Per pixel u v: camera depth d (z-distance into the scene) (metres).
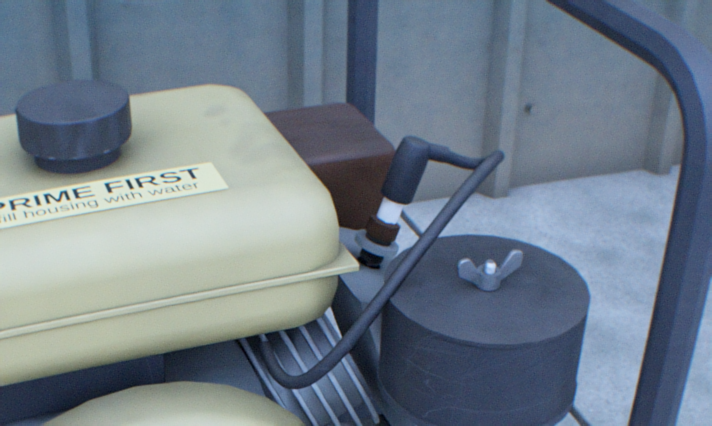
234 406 0.575
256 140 0.581
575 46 1.212
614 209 1.265
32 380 0.577
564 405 0.562
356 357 0.722
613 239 1.211
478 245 0.588
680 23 1.212
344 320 0.694
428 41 1.157
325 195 0.548
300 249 0.543
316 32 1.094
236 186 0.540
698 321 0.540
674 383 0.559
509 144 1.243
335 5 1.102
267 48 1.110
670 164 1.329
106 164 0.560
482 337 0.522
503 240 0.592
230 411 0.569
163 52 1.080
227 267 0.537
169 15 1.058
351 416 0.662
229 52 1.100
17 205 0.530
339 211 0.704
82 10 1.010
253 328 0.566
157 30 1.064
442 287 0.556
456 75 1.192
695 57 0.479
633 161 1.334
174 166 0.559
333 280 0.568
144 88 1.097
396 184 0.625
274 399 0.656
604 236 1.216
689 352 0.551
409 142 0.615
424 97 1.197
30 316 0.519
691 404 0.985
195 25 1.072
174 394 0.570
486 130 1.241
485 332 0.525
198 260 0.530
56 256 0.511
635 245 1.202
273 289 0.552
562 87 1.240
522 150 1.276
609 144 1.308
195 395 0.572
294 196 0.539
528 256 0.579
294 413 0.662
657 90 1.277
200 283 0.537
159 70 1.090
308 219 0.539
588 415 0.976
